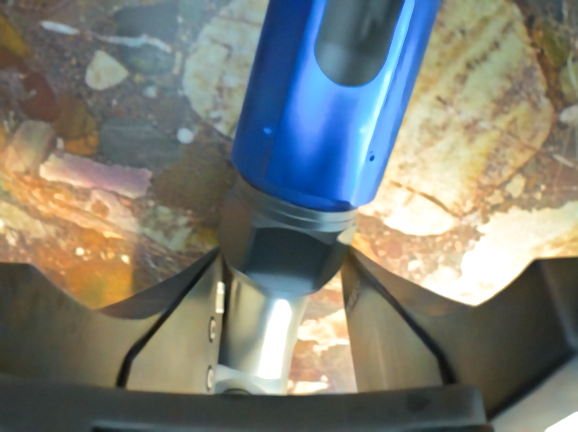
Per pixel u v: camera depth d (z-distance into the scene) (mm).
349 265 133
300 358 179
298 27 94
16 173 157
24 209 163
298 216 112
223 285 141
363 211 152
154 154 150
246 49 135
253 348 136
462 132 139
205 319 115
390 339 89
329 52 92
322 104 96
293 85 96
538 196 145
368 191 113
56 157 153
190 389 98
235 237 124
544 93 131
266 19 103
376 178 113
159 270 168
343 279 146
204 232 160
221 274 139
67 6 132
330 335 173
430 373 65
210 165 150
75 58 139
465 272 158
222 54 136
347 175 104
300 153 101
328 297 167
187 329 96
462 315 55
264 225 115
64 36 136
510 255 154
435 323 65
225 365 141
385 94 97
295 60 95
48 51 138
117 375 59
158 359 75
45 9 132
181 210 157
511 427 52
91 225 163
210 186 153
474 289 161
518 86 131
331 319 170
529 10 121
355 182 105
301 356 178
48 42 137
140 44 136
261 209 115
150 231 162
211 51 136
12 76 142
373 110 98
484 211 149
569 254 152
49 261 171
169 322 82
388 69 94
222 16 131
